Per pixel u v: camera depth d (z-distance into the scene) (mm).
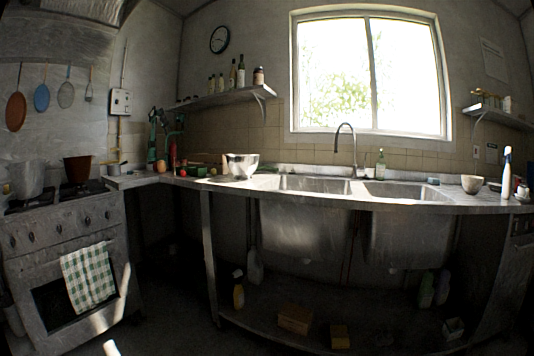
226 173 1329
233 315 1046
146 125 1607
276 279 1438
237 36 1562
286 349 968
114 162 1251
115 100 1173
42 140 550
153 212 1734
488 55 538
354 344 771
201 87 1788
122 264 832
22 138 346
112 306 708
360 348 734
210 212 1009
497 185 526
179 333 988
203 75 1767
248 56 1529
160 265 1391
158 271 1609
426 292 805
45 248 343
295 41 1412
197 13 1773
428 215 570
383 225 669
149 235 1670
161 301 1232
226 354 910
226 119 1670
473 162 767
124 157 1380
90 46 860
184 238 1962
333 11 1244
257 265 1368
